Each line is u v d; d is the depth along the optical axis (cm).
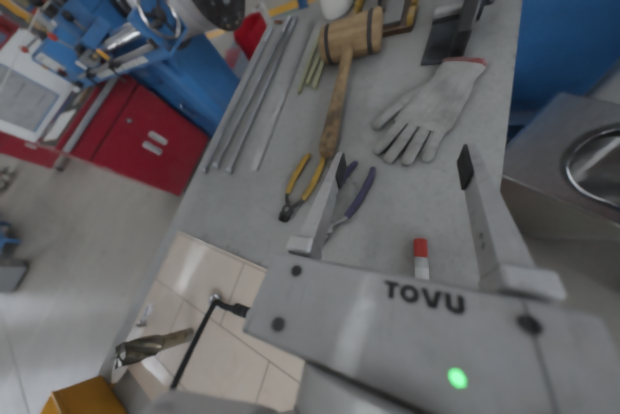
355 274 9.4
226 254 39.2
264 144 45.8
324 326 8.4
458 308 7.4
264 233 37.4
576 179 64.3
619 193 57.1
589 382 5.5
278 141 44.4
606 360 5.6
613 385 5.3
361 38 37.6
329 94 42.8
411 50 37.8
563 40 61.7
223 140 53.3
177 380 9.9
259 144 46.7
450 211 26.3
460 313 7.3
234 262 37.7
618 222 45.5
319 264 10.3
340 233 31.4
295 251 12.2
